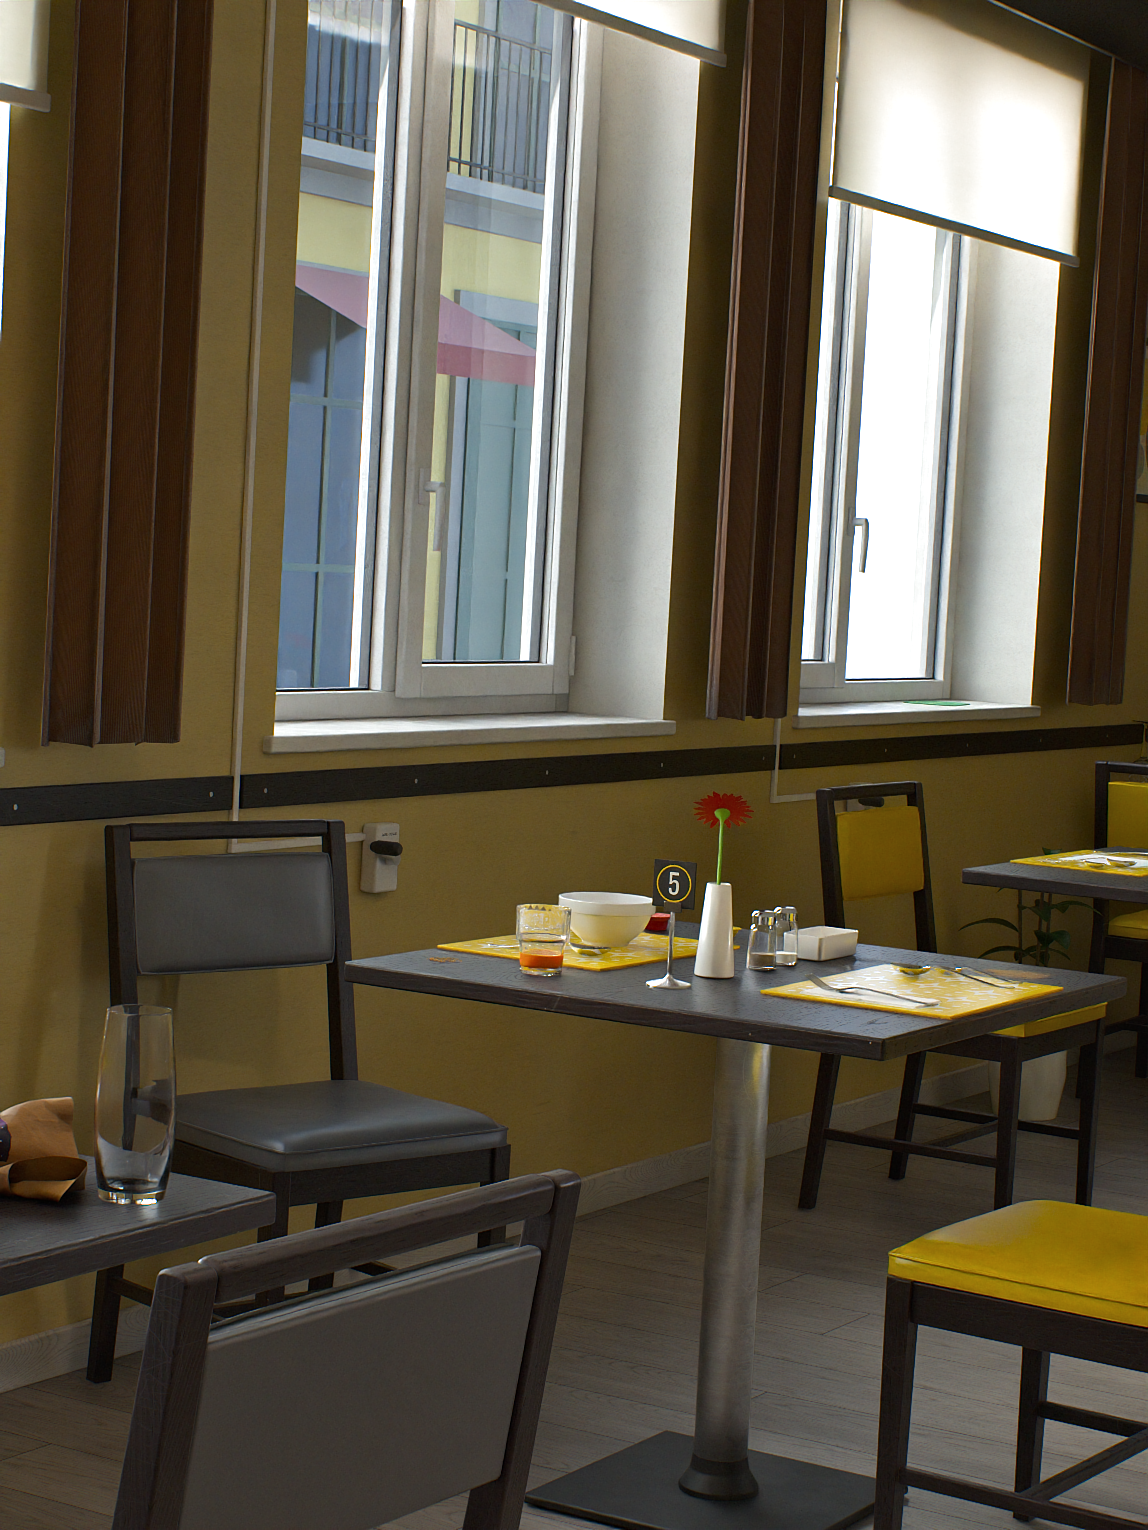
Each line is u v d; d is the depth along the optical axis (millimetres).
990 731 7541
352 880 5246
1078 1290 3700
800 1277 5565
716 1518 4086
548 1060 5856
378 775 5264
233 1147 4352
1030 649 7742
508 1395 2198
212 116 4749
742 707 6134
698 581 6206
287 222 4935
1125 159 7662
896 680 7621
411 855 5395
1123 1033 8466
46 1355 4631
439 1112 4522
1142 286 7844
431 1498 2143
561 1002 3855
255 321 4871
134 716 4500
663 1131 6273
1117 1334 3667
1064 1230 3951
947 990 4030
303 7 4923
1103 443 7717
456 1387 2136
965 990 4040
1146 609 8389
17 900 4512
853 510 7218
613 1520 4075
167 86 4441
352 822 5231
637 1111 6172
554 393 6118
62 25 4437
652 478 6121
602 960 4141
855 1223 6047
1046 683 7823
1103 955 7630
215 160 4764
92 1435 4366
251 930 4715
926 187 6904
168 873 4621
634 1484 4216
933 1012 3823
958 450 7777
